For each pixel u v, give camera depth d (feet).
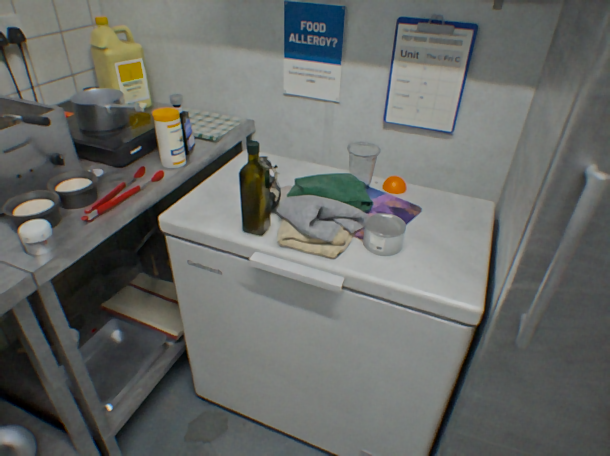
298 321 3.879
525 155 3.326
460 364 3.420
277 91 5.123
